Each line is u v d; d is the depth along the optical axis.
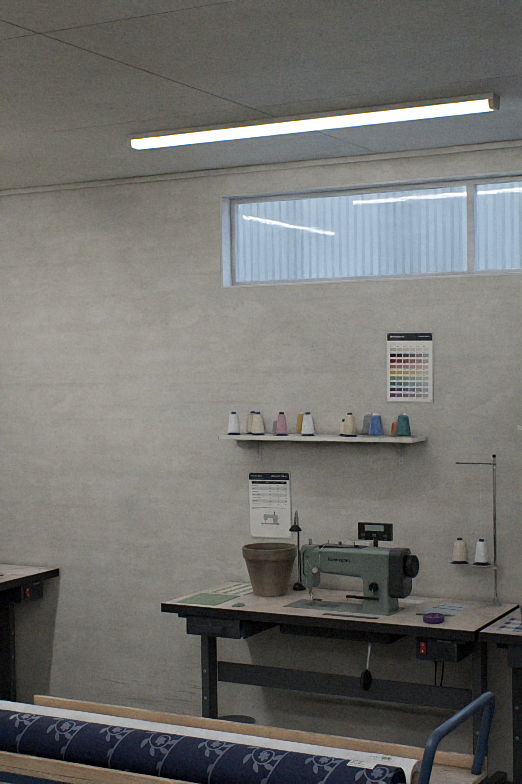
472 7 3.298
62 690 6.509
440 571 5.530
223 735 3.338
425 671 5.575
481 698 3.196
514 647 4.781
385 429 5.635
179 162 5.775
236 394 5.986
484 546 5.344
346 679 5.441
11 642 6.529
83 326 6.389
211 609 5.383
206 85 4.180
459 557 5.378
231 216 6.071
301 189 5.799
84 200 6.367
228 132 4.843
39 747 3.416
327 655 5.797
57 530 6.498
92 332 6.364
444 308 5.491
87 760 3.347
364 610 5.235
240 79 4.098
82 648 6.443
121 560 6.317
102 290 6.330
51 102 4.415
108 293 6.313
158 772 3.245
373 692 5.384
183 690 6.166
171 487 6.168
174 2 3.213
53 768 3.356
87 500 6.405
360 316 5.677
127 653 6.315
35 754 3.434
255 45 3.661
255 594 5.644
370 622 5.040
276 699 5.927
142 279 6.217
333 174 5.722
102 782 3.286
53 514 6.508
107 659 6.372
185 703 6.162
